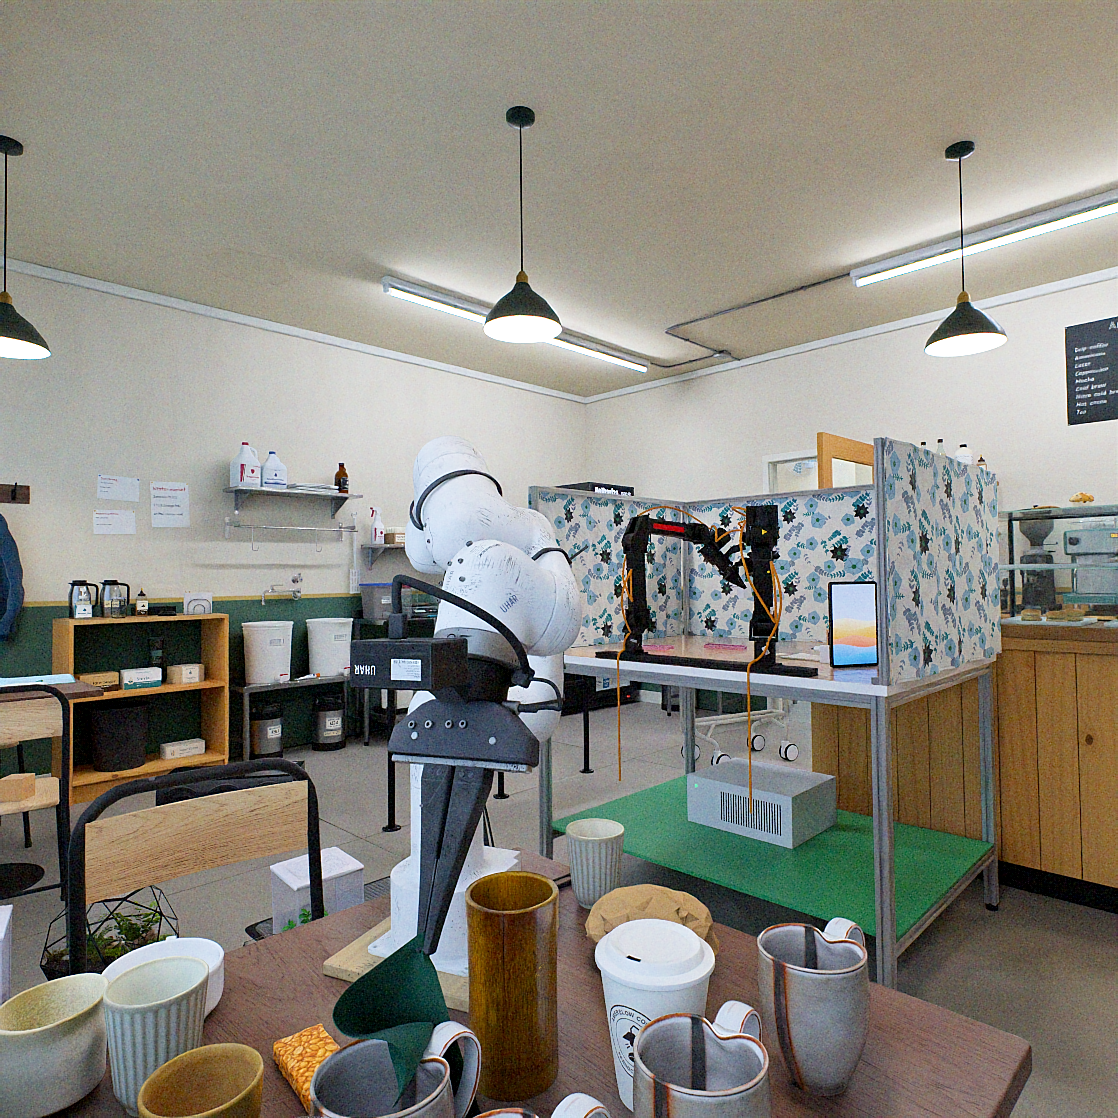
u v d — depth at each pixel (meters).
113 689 3.999
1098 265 4.192
